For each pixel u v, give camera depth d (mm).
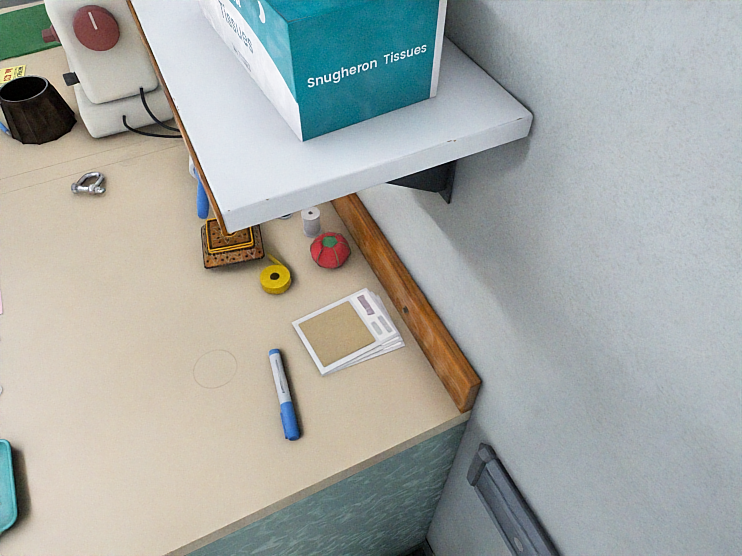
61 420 712
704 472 363
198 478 665
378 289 845
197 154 369
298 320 800
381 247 793
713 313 312
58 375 753
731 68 254
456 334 685
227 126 388
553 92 370
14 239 914
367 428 704
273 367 745
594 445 477
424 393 734
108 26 903
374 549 1138
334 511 788
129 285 852
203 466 674
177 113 399
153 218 943
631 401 408
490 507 734
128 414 717
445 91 414
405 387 740
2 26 1361
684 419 363
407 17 346
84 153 1055
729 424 329
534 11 360
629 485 449
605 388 433
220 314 816
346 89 362
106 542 620
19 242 909
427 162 382
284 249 897
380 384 743
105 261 883
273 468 672
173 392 737
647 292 354
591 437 477
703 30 260
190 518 636
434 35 368
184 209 957
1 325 806
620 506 472
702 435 353
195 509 642
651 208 327
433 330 704
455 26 451
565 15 337
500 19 395
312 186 350
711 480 360
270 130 384
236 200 340
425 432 703
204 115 396
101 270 871
